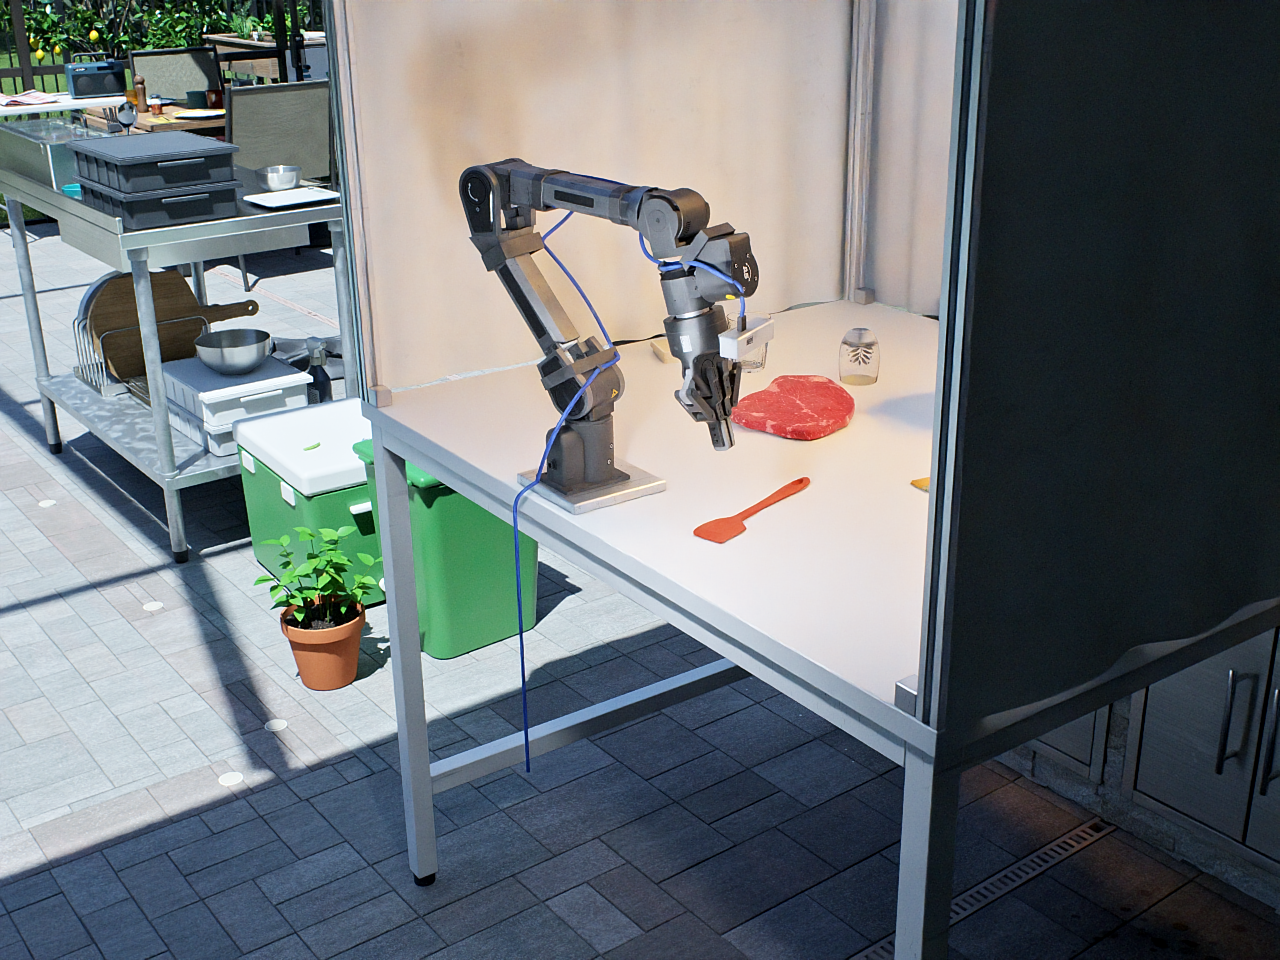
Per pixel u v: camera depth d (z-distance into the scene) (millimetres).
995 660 1358
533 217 1908
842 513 1848
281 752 3057
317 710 3216
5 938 2511
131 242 3609
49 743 3106
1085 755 2778
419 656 2471
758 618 1578
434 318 2379
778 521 1827
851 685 1443
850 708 1469
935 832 1414
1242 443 1470
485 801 2875
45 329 6277
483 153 2336
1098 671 1443
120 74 7993
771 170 2678
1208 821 2584
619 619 3607
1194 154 1313
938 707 1344
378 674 3365
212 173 3712
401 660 2453
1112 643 1452
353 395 4134
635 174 2509
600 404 1884
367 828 2797
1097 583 1397
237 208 3781
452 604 3373
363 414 2322
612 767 2982
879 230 2792
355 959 2445
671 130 2532
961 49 1150
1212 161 1324
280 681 3341
